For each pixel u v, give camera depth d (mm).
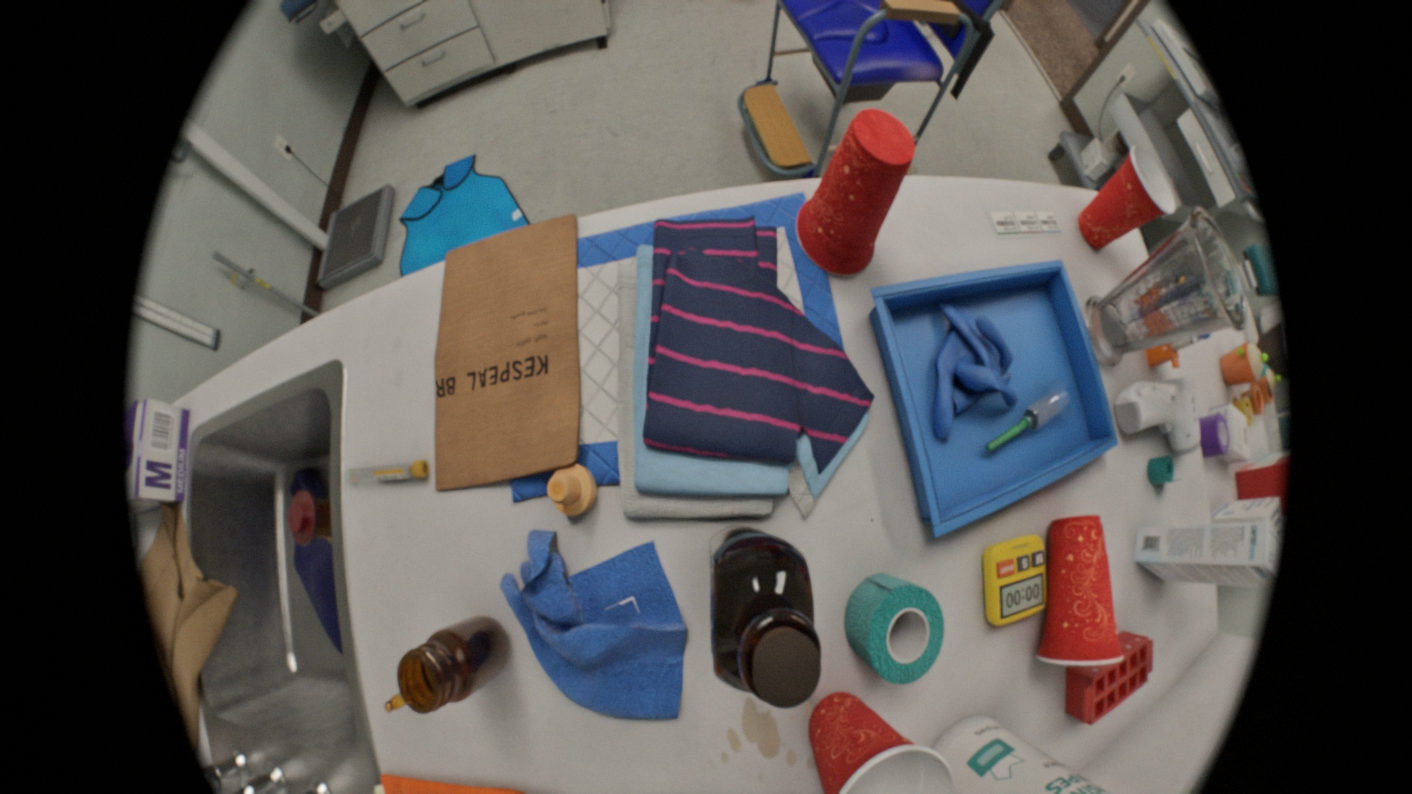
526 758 255
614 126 1440
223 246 782
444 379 302
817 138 1431
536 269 318
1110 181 283
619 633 257
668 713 255
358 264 1286
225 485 343
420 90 1377
